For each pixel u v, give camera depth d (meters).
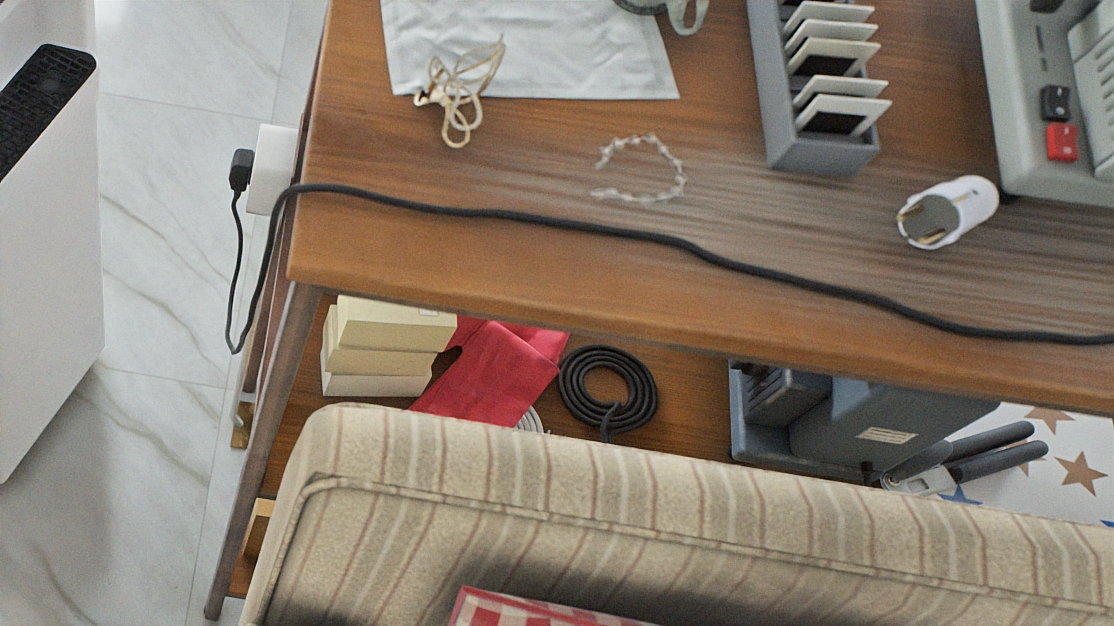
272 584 0.993
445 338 1.057
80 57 1.134
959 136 0.805
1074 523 0.854
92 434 1.751
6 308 1.308
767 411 1.095
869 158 0.766
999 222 0.775
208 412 1.778
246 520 1.207
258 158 1.133
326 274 0.734
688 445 1.168
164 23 2.106
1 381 1.421
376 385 1.146
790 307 0.738
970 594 0.824
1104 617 0.823
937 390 0.768
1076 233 0.775
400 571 0.907
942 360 0.728
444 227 0.750
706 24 0.837
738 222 0.765
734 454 1.127
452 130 0.784
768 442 1.117
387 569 0.908
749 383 1.122
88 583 1.651
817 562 0.818
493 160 0.776
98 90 1.156
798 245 0.759
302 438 0.865
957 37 0.843
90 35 1.133
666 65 0.817
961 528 0.832
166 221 1.924
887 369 0.733
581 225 0.750
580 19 0.831
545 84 0.804
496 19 0.827
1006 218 0.777
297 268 0.733
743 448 1.115
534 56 0.814
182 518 1.702
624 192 0.770
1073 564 0.823
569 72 0.810
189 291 1.869
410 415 0.859
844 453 1.080
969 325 0.740
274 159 1.133
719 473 0.849
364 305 1.040
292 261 0.733
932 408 0.981
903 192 0.782
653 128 0.794
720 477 0.846
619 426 1.165
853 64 0.780
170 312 1.850
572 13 0.833
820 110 0.753
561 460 0.838
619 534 0.828
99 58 2.063
